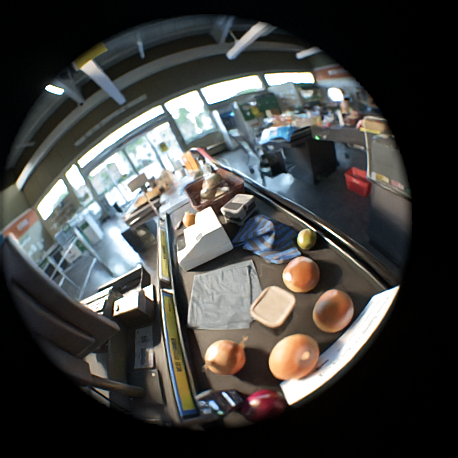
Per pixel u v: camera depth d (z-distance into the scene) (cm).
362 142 90.8
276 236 45.8
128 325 42.3
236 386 20.3
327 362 13.7
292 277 33.0
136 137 528.1
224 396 14.9
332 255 34.5
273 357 18.8
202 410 10.4
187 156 168.7
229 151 607.4
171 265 60.1
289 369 15.0
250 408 11.7
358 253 28.2
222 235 52.9
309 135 160.5
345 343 14.5
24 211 422.1
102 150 524.7
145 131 525.3
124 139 517.2
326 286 29.4
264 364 22.5
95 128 465.0
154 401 19.5
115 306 41.8
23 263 11.6
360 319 16.8
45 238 533.5
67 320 17.8
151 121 525.1
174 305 43.6
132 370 29.3
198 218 62.4
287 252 43.3
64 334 15.6
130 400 19.4
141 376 26.7
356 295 22.4
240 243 56.3
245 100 493.2
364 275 23.6
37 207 505.5
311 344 17.0
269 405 11.0
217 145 605.6
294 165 215.5
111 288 50.5
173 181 185.1
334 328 19.0
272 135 166.0
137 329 42.5
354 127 102.0
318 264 35.3
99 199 582.5
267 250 46.6
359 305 20.2
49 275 406.3
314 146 170.9
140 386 23.8
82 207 414.0
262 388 17.8
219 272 49.3
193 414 14.7
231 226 67.0
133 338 39.8
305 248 39.7
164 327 35.4
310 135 161.3
